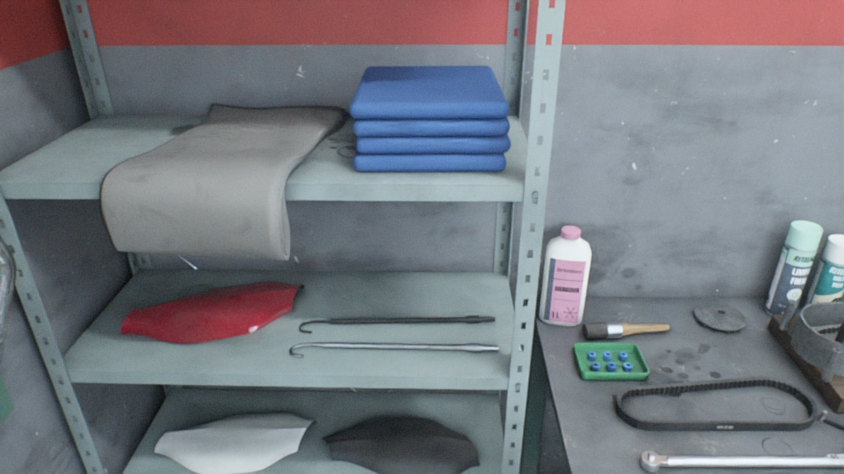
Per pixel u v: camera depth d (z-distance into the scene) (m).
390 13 1.215
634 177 1.365
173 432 1.511
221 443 1.474
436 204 1.411
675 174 1.359
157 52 1.265
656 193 1.382
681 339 1.357
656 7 1.195
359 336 1.260
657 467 1.023
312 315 1.329
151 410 1.630
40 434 1.171
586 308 1.469
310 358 1.196
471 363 1.180
